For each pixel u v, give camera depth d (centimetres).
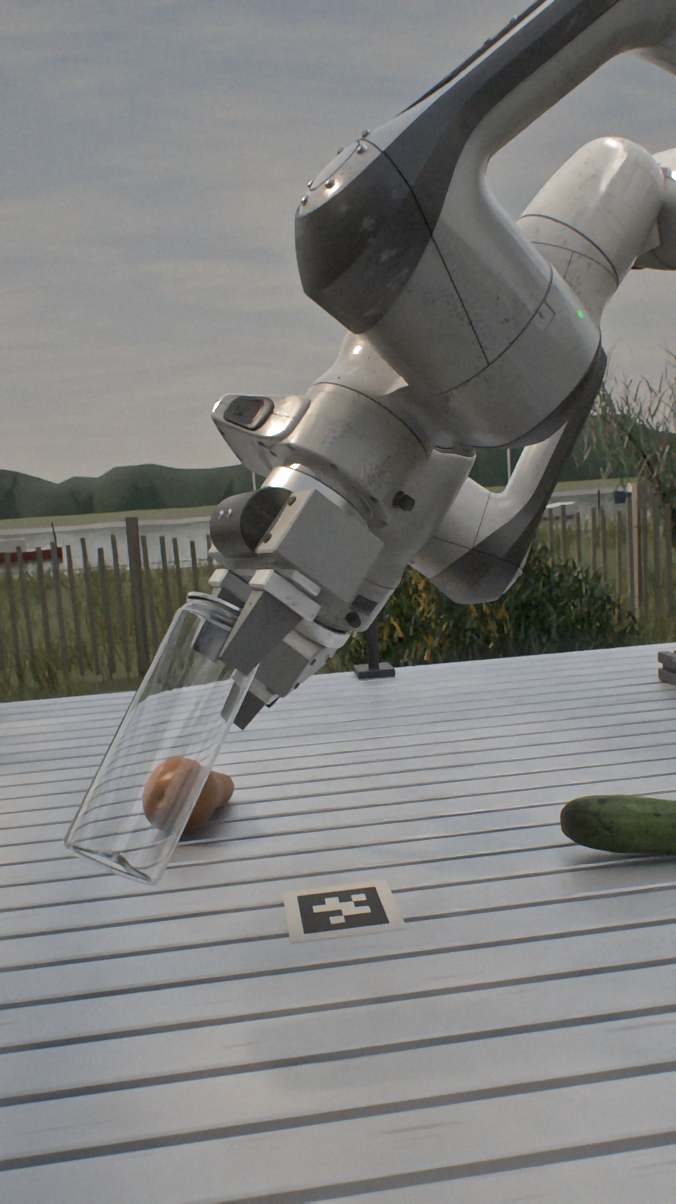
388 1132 41.1
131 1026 50.8
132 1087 46.3
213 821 82.8
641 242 78.1
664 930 57.5
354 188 40.7
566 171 77.2
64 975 56.9
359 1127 41.5
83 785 95.9
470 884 66.0
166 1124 42.6
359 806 84.3
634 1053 45.5
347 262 41.6
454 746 101.2
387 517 53.7
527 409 46.5
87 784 96.2
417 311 43.1
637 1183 37.1
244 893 67.0
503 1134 40.4
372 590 71.2
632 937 56.9
